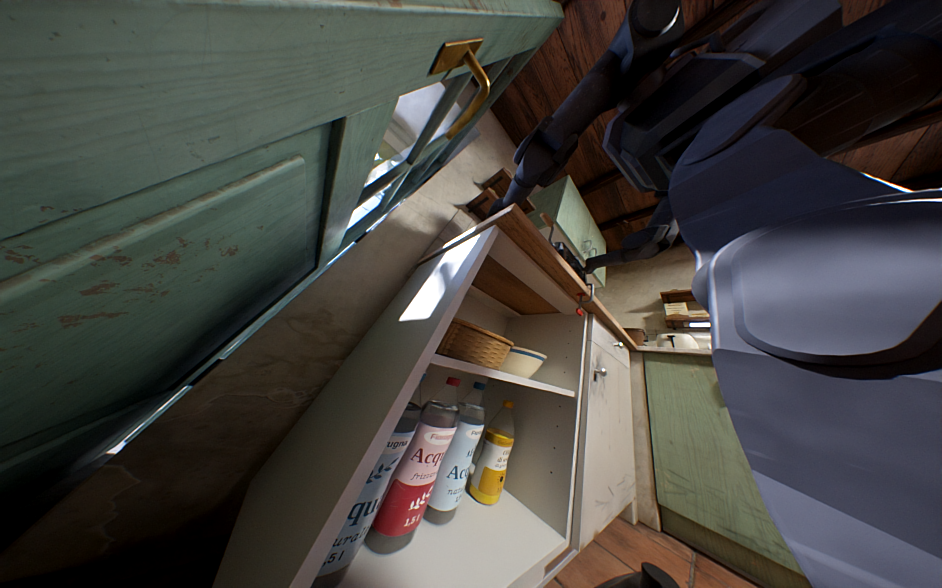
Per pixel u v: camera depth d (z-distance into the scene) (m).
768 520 0.557
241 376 0.382
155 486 0.306
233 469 0.358
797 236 0.130
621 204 1.593
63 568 0.255
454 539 0.333
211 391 0.355
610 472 0.567
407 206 0.700
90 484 0.275
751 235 0.157
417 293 0.453
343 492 0.175
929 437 0.080
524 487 0.493
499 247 0.453
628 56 0.366
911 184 1.060
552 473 0.476
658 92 0.395
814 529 0.096
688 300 1.462
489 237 0.383
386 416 0.208
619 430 0.688
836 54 0.221
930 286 0.088
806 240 0.126
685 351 0.880
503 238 0.420
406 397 0.226
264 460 0.384
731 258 0.158
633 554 0.534
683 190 0.257
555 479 0.465
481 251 0.359
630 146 0.431
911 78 0.189
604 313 0.685
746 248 0.147
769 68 0.286
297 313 0.453
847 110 0.210
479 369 0.324
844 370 0.096
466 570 0.287
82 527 0.267
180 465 0.323
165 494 0.310
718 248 0.203
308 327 0.462
